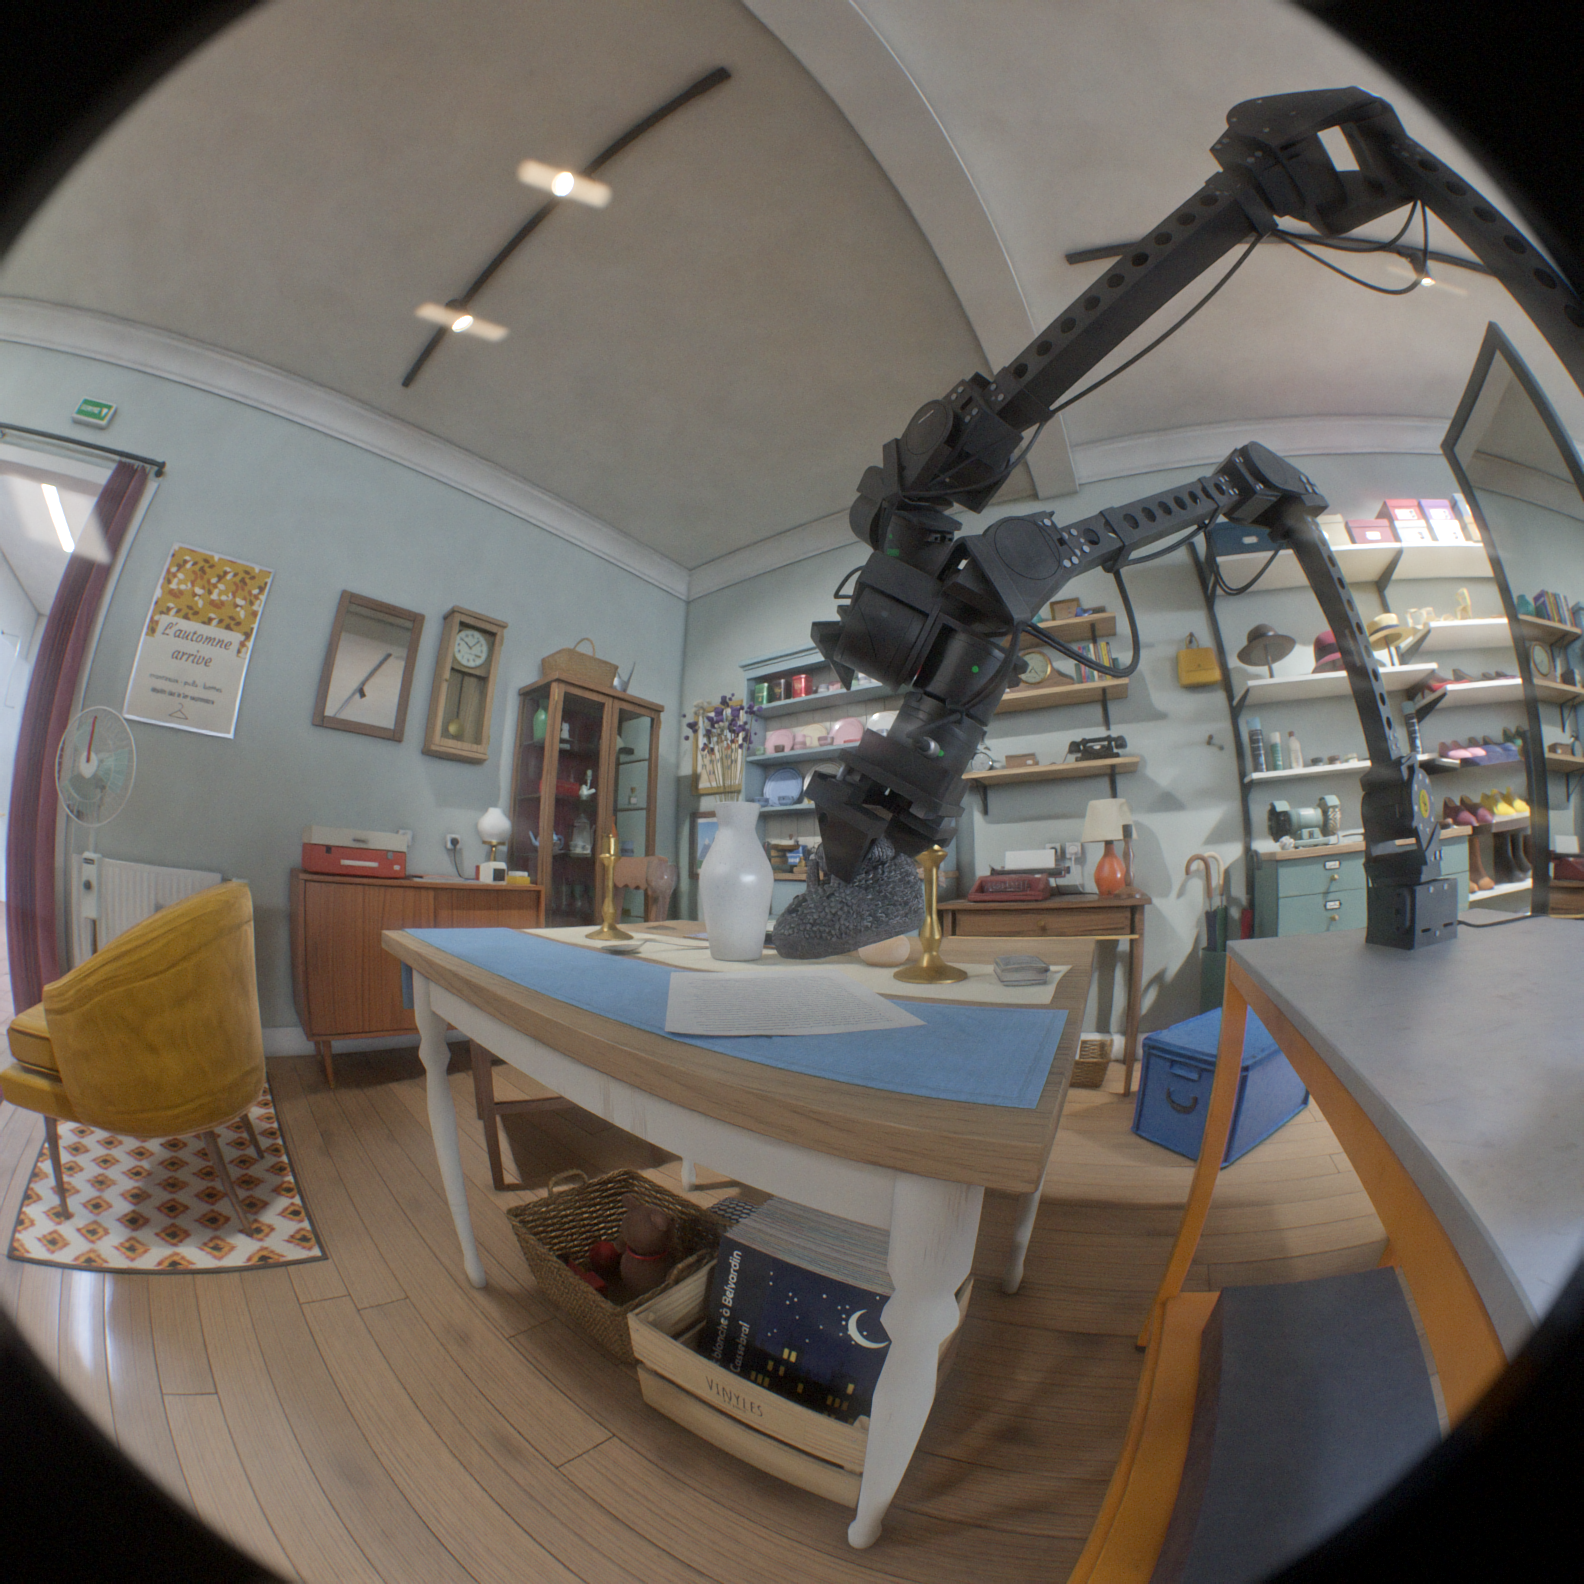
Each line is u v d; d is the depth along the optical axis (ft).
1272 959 1.320
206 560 3.963
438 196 2.570
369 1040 5.600
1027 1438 0.993
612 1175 3.010
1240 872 5.446
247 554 4.512
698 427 7.232
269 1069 3.991
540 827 7.452
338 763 5.839
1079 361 0.876
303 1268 1.530
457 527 7.425
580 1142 4.419
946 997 1.646
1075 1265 2.297
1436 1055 0.341
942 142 2.257
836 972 2.166
